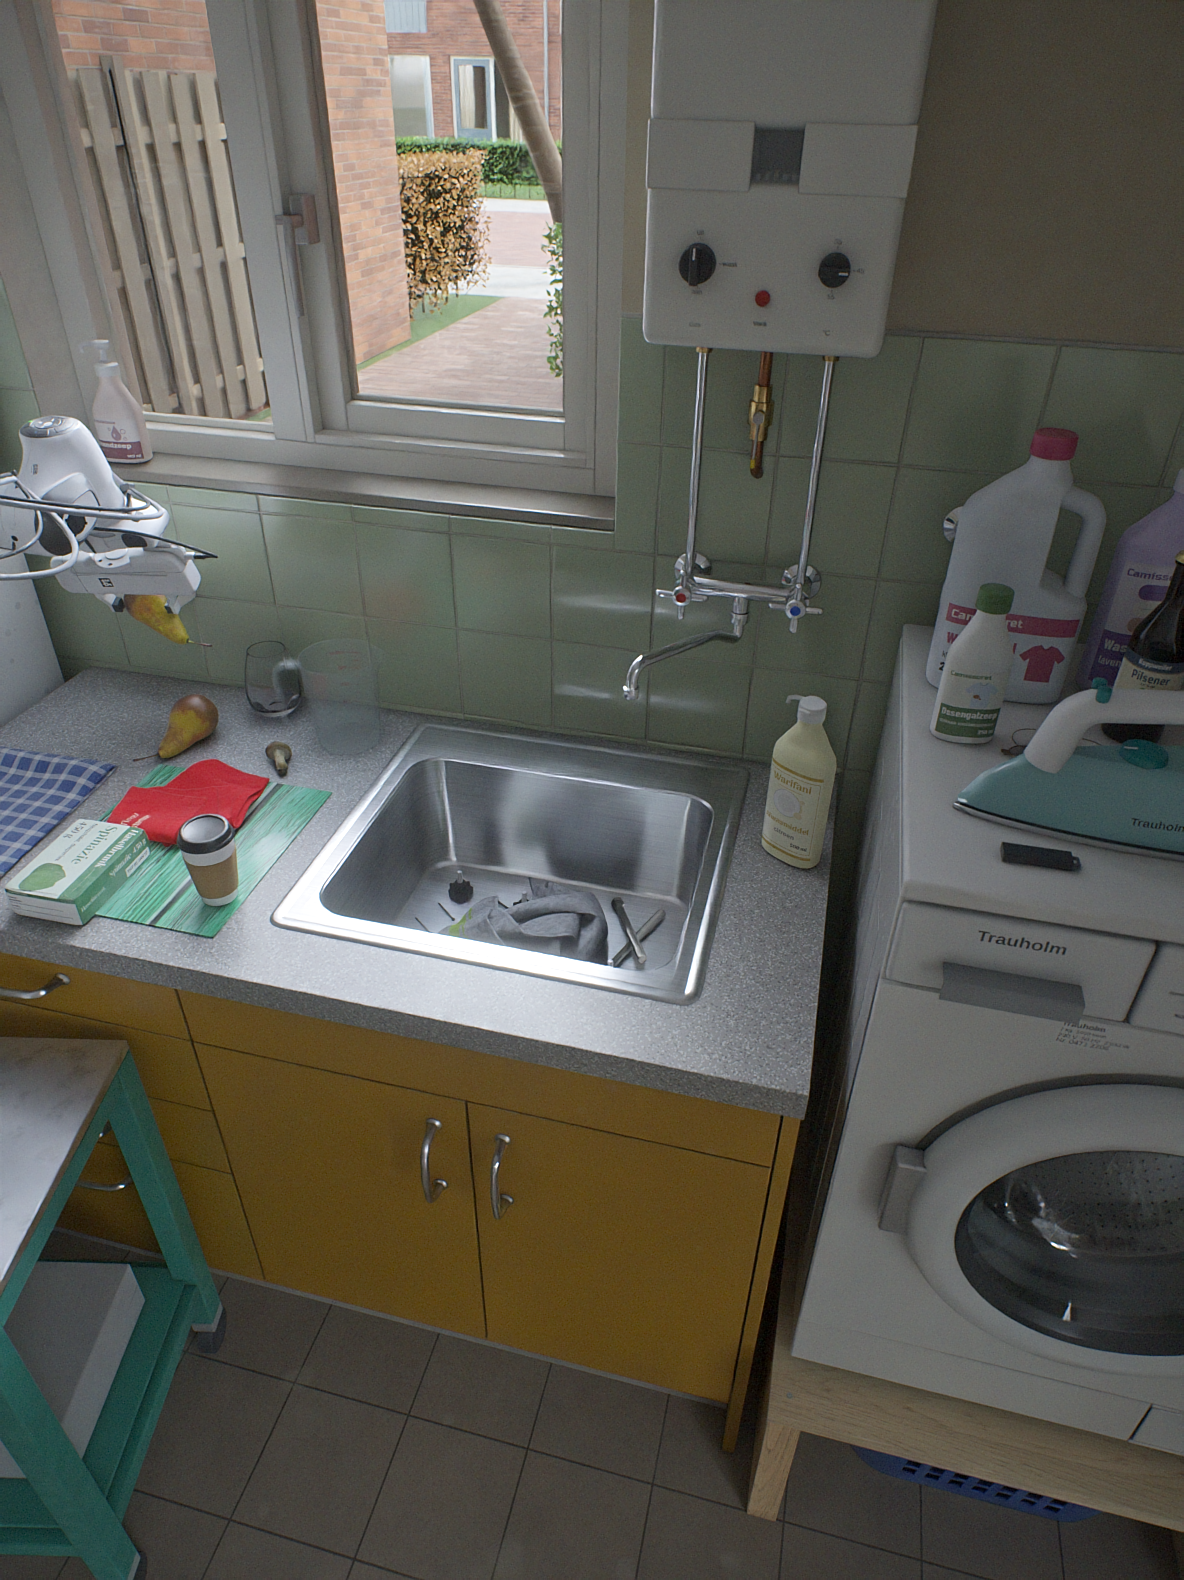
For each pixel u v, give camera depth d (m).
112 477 1.438
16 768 1.497
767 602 1.361
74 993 1.335
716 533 1.388
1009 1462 1.283
